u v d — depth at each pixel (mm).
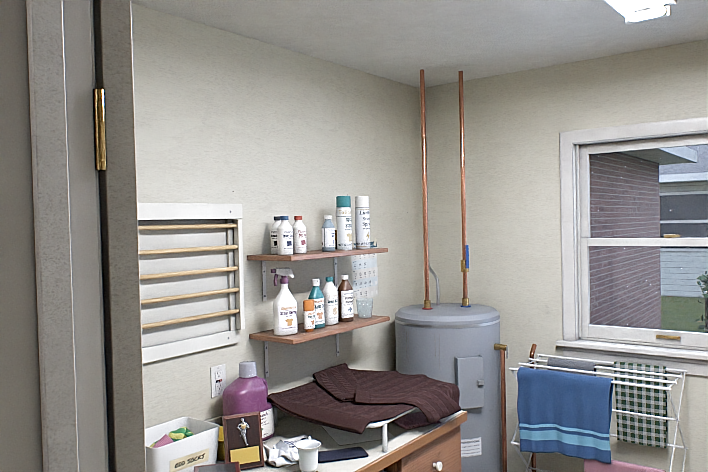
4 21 627
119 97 723
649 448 2861
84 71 695
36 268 648
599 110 2944
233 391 2254
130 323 731
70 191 681
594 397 2602
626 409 2857
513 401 3249
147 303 2066
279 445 2149
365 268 3102
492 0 2135
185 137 2243
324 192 2857
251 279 2494
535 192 3142
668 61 2762
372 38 2544
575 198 3045
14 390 633
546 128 3098
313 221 2795
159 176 2155
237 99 2441
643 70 2824
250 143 2495
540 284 3143
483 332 2891
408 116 3430
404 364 2984
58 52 660
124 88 726
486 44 2672
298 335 2419
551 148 3087
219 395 2354
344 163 2976
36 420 650
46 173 649
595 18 2356
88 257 697
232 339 2387
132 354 733
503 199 3246
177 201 2214
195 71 2280
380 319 2787
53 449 653
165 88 2177
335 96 2925
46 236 649
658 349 2803
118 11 722
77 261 687
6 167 628
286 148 2659
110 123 717
